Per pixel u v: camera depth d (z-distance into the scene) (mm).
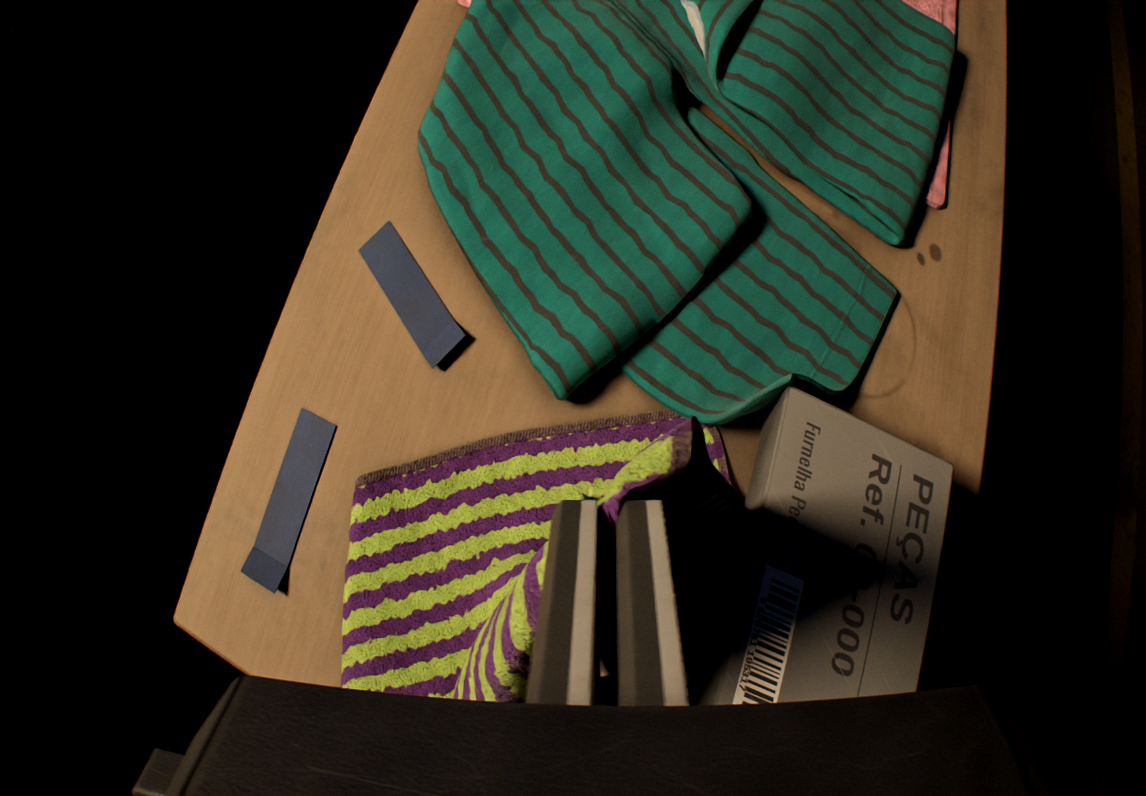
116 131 1328
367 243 360
